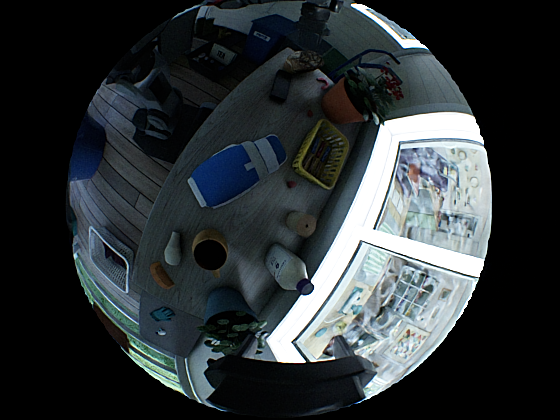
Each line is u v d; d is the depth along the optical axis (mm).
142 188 1002
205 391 318
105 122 649
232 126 461
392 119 506
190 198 437
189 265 448
